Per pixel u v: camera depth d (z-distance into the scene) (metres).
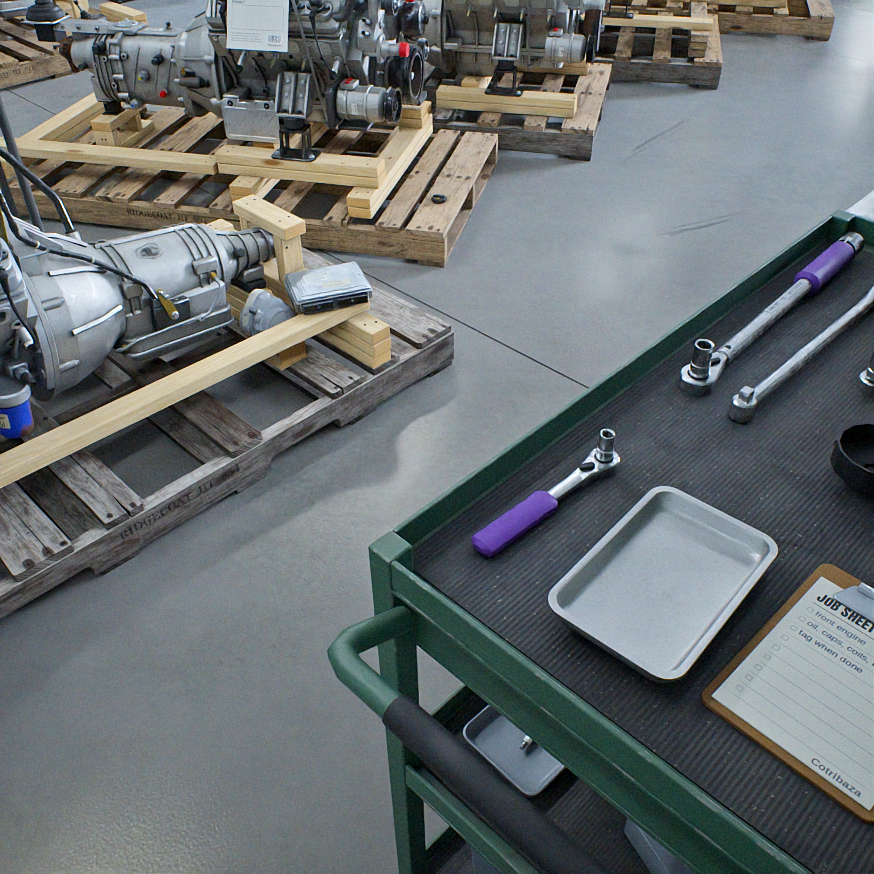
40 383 1.964
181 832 1.504
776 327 1.111
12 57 4.906
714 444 0.937
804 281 1.145
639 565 0.793
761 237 3.159
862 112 4.126
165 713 1.686
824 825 0.616
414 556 0.819
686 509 0.834
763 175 3.576
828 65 4.674
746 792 0.636
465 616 0.720
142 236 2.145
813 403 0.989
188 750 1.625
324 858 1.468
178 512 2.031
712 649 0.733
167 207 3.143
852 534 0.832
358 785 1.568
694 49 4.334
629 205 3.372
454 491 0.838
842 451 0.865
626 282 2.922
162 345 2.169
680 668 0.684
